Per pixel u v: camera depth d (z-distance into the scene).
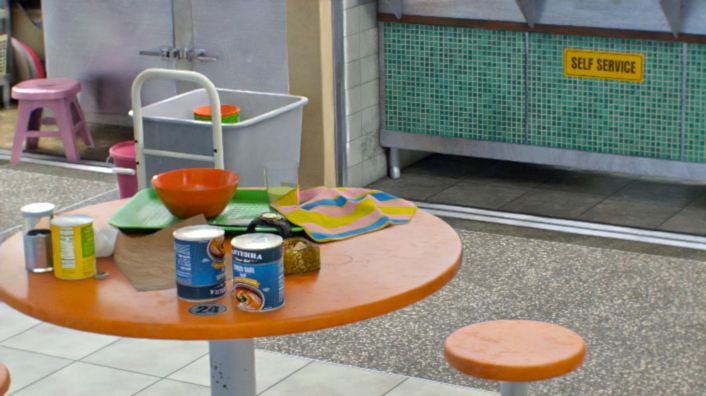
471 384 4.624
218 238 2.981
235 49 6.922
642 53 6.078
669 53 6.028
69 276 3.131
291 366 4.787
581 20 6.169
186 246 2.969
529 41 6.284
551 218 6.150
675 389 4.554
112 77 7.269
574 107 6.259
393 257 3.215
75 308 2.974
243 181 5.799
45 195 6.628
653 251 5.742
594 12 6.137
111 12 7.188
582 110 6.246
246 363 3.336
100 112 7.350
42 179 6.868
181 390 4.632
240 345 3.320
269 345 4.954
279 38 6.805
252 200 3.606
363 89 6.552
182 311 2.945
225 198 3.448
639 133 6.157
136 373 4.763
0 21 8.586
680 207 6.252
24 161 7.152
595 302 5.252
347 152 6.499
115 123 7.335
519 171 6.810
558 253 5.746
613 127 6.202
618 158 6.217
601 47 6.150
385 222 3.412
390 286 3.049
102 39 7.247
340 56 6.365
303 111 6.351
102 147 7.375
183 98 6.170
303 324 2.904
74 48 7.333
